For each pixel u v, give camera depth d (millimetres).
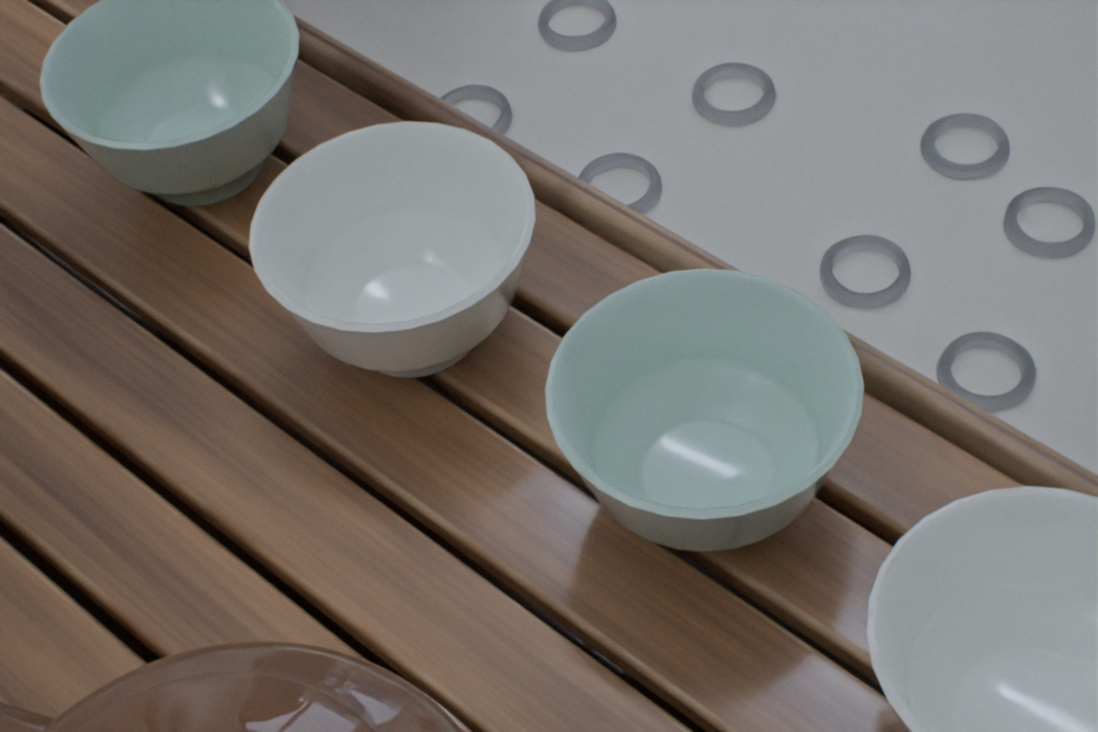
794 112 529
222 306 437
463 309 382
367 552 389
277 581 432
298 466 405
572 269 435
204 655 286
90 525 400
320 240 423
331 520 395
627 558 382
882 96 530
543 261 438
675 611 373
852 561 377
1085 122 516
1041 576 351
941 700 346
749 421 393
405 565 386
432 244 431
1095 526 340
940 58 538
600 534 387
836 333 369
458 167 420
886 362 404
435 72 553
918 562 340
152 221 458
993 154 511
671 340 390
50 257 506
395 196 429
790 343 382
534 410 409
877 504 385
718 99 535
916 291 482
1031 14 546
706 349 393
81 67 455
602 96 540
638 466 389
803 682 360
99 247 454
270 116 435
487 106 542
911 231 495
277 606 382
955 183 505
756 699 359
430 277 429
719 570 382
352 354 395
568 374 373
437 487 398
